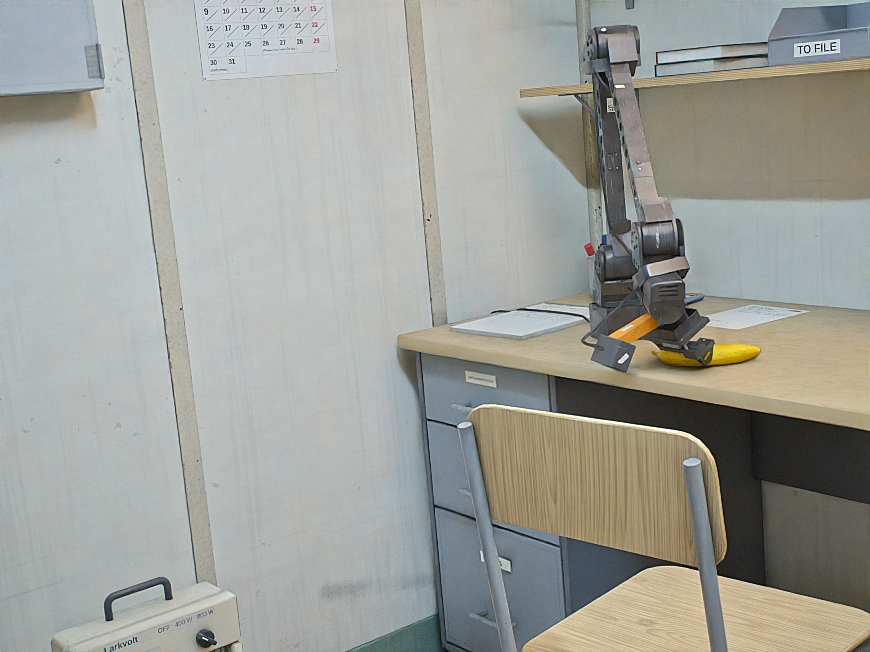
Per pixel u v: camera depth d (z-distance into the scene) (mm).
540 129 2811
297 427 2471
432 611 2736
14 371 2106
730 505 2606
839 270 2451
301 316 2454
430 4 2586
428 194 2618
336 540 2556
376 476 2606
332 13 2438
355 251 2522
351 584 2590
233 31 2305
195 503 2335
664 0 2671
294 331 2447
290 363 2448
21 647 2157
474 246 2719
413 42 2558
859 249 2407
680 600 1832
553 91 2598
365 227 2532
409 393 2642
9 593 2135
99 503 2223
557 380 2256
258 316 2393
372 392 2580
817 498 2591
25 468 2133
